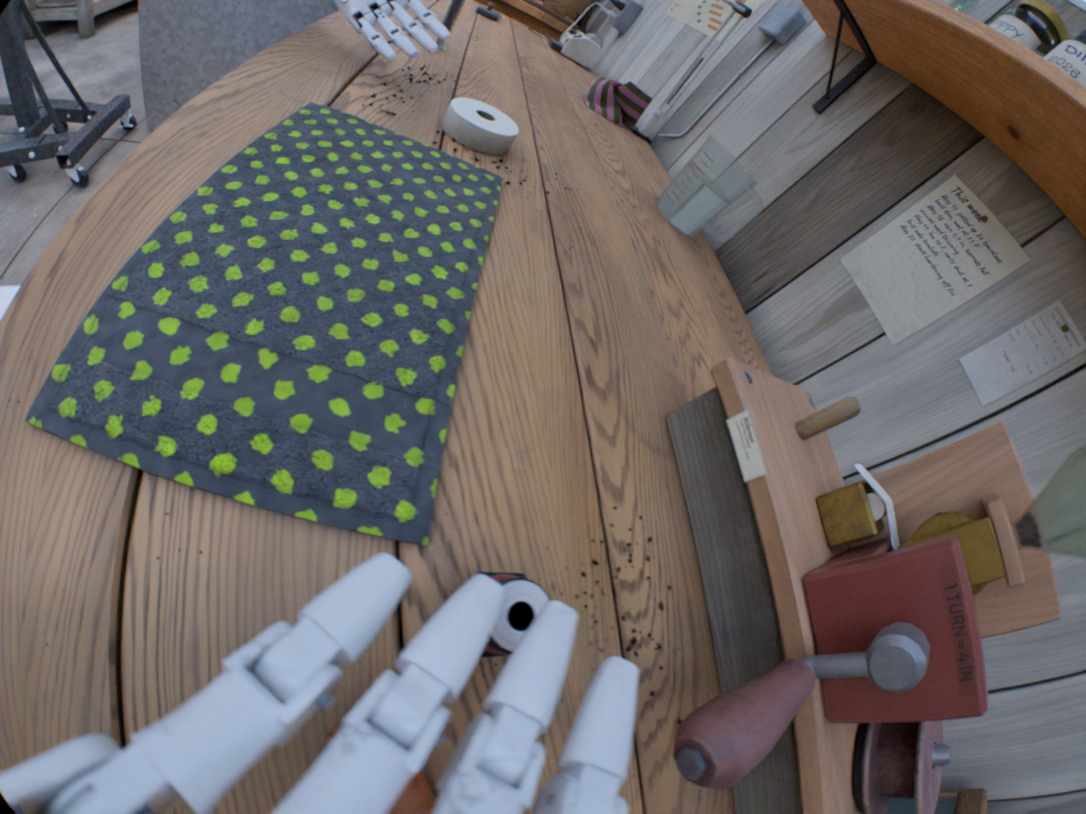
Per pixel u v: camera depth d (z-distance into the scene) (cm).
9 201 35.7
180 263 12.4
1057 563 15.1
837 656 11.6
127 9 75.0
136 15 79.0
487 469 18.0
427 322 19.4
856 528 18.1
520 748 5.2
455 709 12.0
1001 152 19.9
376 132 24.4
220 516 10.6
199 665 7.9
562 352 24.7
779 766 13.8
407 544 14.4
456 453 17.5
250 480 11.5
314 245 17.4
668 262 42.1
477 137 29.8
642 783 13.8
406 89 31.0
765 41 47.4
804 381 43.1
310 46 26.2
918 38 18.8
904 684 8.6
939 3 13.1
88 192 56.8
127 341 10.0
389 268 19.5
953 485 16.0
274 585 10.8
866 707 11.1
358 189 20.8
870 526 17.3
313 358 15.0
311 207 18.2
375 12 24.4
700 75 62.4
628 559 20.0
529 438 20.2
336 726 8.9
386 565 7.0
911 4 15.4
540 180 34.9
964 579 9.5
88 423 8.1
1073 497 15.0
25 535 5.2
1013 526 12.2
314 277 16.6
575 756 5.5
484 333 21.8
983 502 13.4
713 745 8.0
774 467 19.2
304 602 11.1
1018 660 15.5
